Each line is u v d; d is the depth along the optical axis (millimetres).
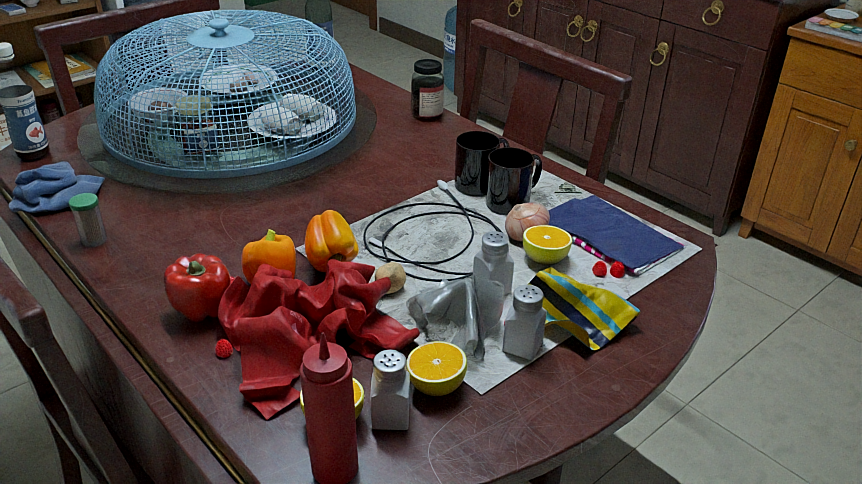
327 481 873
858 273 2427
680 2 2456
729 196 2593
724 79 2441
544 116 1660
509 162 1386
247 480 908
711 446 1915
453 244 1283
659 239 1287
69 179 1370
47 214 1348
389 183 1454
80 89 3195
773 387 2089
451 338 1088
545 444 935
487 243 1117
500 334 1097
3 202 1441
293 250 1165
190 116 1334
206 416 964
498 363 1047
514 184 1323
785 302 2397
